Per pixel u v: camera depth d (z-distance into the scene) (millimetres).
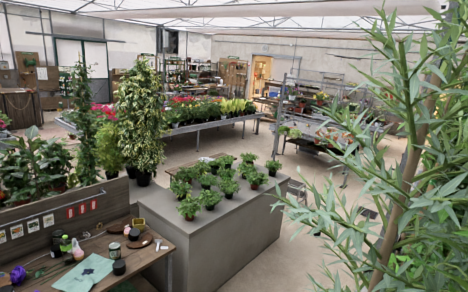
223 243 2540
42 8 8271
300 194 4248
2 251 1710
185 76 12814
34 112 6771
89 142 2131
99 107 5004
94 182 2268
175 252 2288
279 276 2920
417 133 419
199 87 11033
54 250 1804
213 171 3122
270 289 2745
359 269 403
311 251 3349
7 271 1690
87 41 9324
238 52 12950
